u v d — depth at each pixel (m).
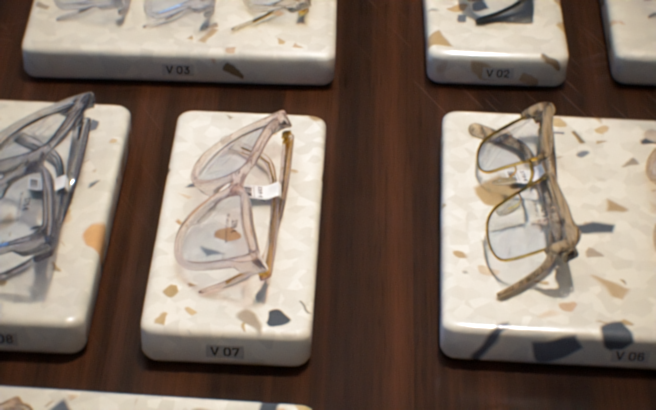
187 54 1.061
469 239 0.931
